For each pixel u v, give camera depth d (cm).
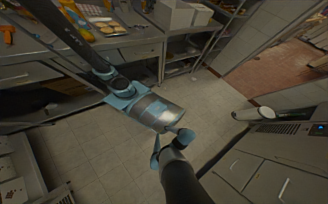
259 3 90.0
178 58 111.4
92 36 44.3
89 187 81.5
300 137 72.2
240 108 156.4
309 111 113.9
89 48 27.3
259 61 247.0
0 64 36.4
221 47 142.5
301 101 113.4
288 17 83.2
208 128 128.6
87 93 102.1
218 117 140.1
